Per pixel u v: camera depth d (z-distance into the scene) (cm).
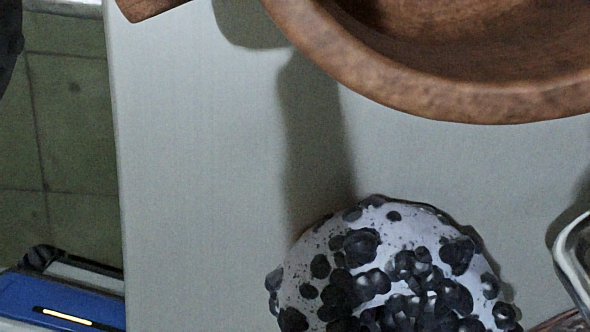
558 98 7.8
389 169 18.9
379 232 17.3
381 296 17.6
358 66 7.9
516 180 18.7
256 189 19.7
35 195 120.2
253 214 20.1
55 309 104.7
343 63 7.9
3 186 120.3
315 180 19.3
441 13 15.1
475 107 7.9
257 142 19.0
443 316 17.1
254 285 21.3
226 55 17.9
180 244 20.8
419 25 14.9
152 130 19.1
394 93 8.0
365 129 18.4
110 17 17.8
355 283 17.0
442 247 17.2
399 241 17.1
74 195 119.5
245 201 19.9
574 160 18.3
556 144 18.1
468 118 8.0
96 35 105.7
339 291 17.1
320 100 18.2
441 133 18.3
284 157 19.1
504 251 19.8
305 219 20.0
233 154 19.2
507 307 17.6
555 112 7.9
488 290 17.4
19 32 6.7
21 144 115.8
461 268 17.2
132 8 11.0
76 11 19.8
